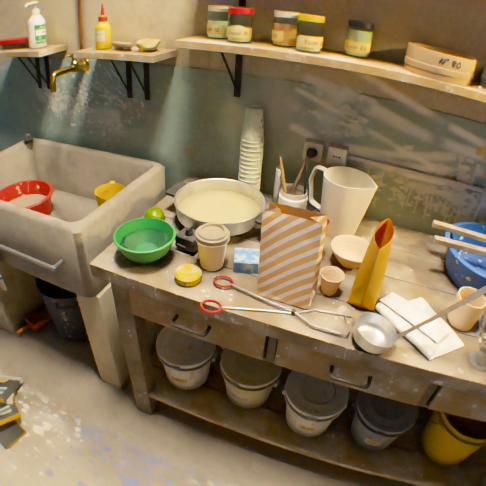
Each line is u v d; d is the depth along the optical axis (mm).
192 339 1429
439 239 1039
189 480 1301
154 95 1408
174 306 1062
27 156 1704
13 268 1709
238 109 1323
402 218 1308
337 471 1352
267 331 937
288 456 1404
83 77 1475
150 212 1191
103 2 1276
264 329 937
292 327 916
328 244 1206
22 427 1387
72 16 1347
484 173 1119
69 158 1656
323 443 1297
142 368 1330
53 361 1687
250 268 1059
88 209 1664
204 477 1316
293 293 956
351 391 1488
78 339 1785
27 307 1855
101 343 1447
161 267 1067
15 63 1559
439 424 1133
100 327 1386
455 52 956
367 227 1303
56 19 1376
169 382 1482
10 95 1669
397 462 1227
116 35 1332
